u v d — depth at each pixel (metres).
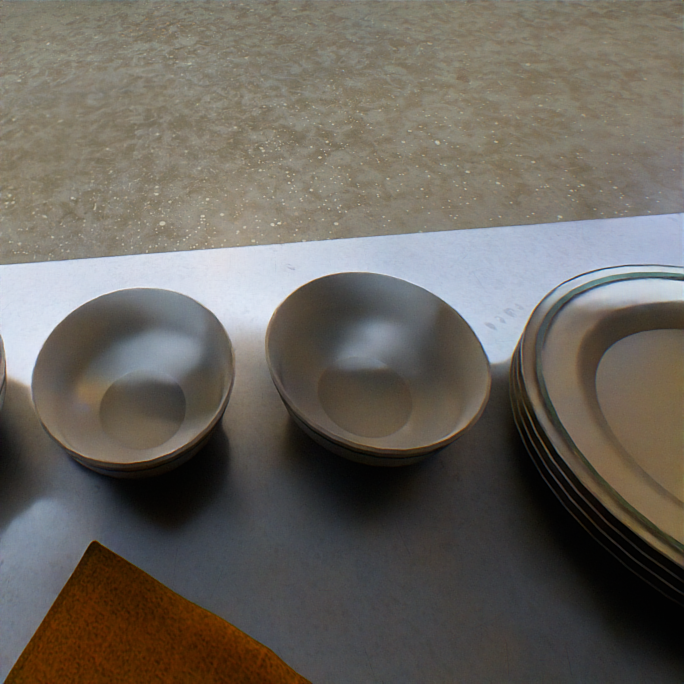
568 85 1.122
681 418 0.364
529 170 0.955
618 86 1.101
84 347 0.461
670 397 0.375
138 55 1.416
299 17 1.473
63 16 1.646
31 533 0.390
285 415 0.432
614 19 1.290
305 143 1.078
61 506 0.401
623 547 0.322
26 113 1.271
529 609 0.330
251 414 0.436
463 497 0.377
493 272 0.509
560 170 0.947
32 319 0.528
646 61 1.153
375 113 1.124
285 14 1.495
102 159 1.111
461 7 1.415
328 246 0.554
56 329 0.439
